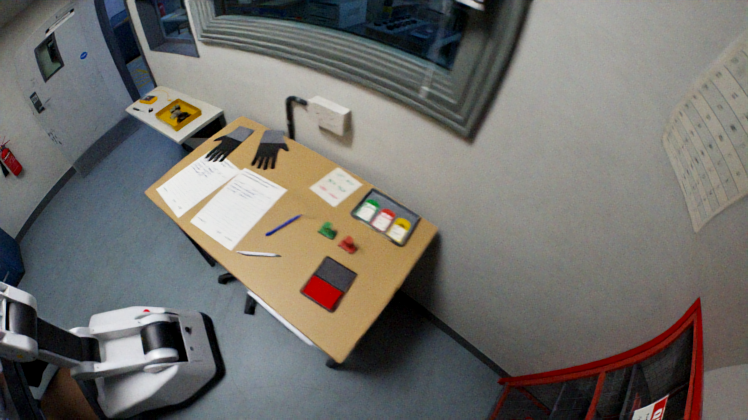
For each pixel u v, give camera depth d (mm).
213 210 924
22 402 557
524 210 619
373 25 1458
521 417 1193
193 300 1588
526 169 531
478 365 1425
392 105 670
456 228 871
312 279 812
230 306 1574
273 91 919
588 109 287
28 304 559
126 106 1964
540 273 717
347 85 707
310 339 762
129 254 1713
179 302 1583
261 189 955
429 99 570
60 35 721
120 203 1892
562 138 397
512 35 291
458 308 1224
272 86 898
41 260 1719
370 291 811
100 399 1012
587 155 368
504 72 390
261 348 1485
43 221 1885
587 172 395
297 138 1073
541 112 395
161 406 1168
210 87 1134
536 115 411
